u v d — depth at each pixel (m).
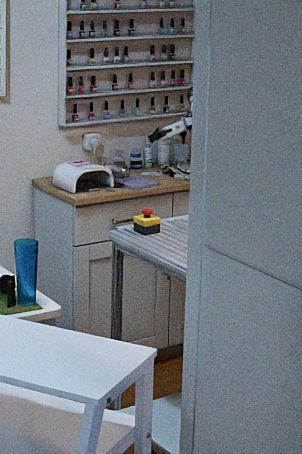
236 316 1.657
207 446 1.783
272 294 1.568
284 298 1.544
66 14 4.186
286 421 1.579
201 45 1.690
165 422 3.526
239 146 1.587
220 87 1.607
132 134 4.608
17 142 4.276
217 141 1.635
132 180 4.326
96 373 1.929
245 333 1.642
